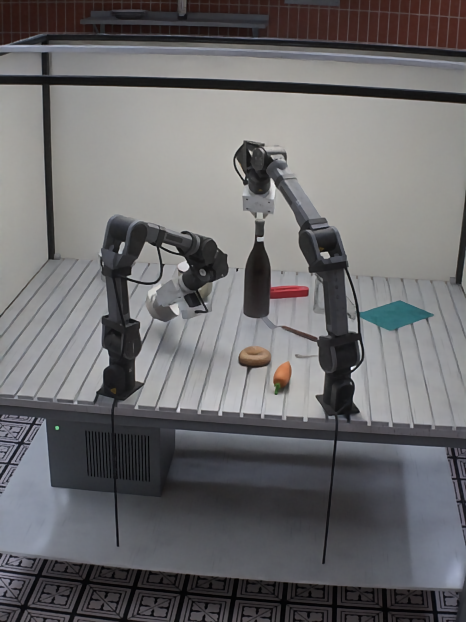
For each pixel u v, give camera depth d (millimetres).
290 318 2658
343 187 2907
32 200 2855
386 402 2185
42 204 2969
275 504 2683
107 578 2670
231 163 2914
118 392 2162
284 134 2860
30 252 2875
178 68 2811
